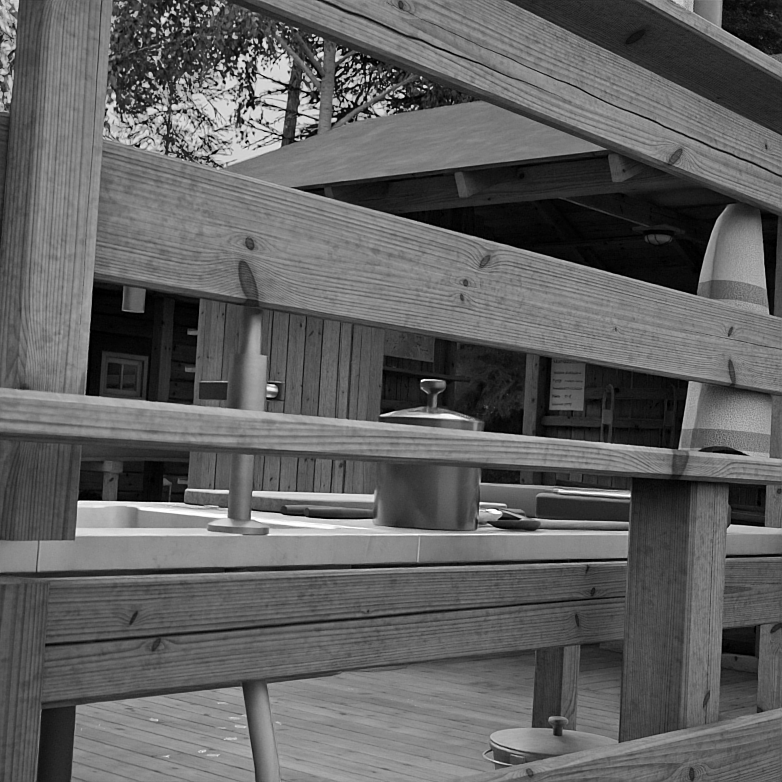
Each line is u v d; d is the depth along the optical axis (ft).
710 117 6.020
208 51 52.619
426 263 4.566
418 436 3.562
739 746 4.898
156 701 17.372
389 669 21.092
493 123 25.066
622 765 4.307
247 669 3.837
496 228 33.937
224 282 3.894
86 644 3.426
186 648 3.670
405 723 16.861
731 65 6.072
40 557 3.525
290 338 24.786
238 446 3.089
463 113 27.892
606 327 5.401
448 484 5.020
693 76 6.270
